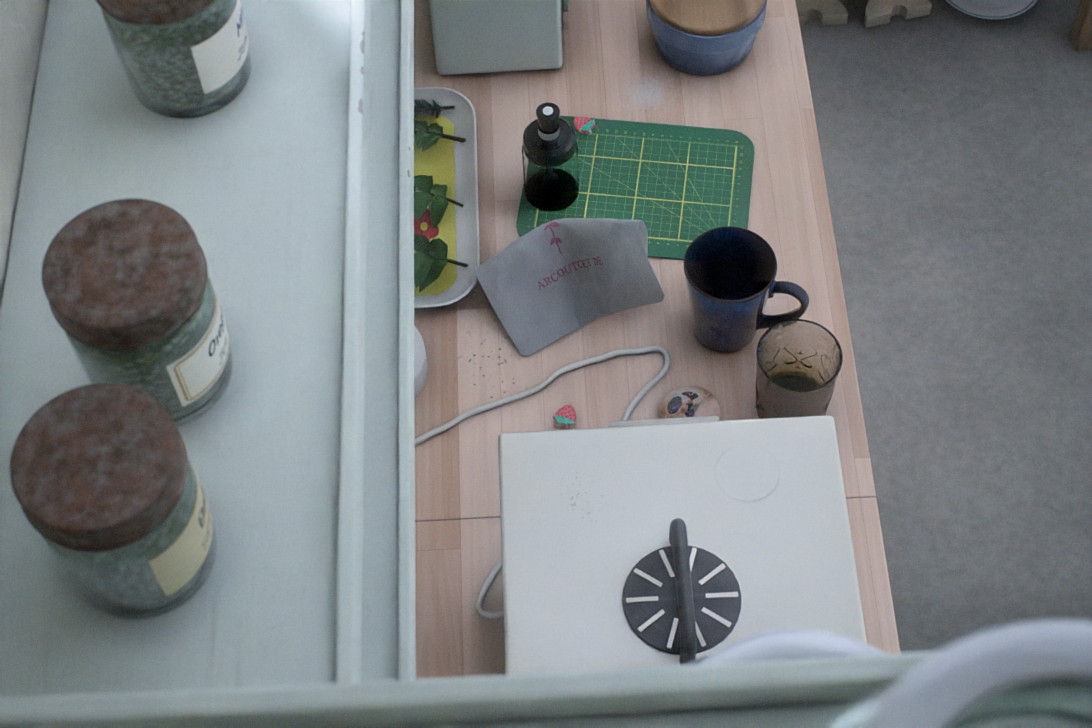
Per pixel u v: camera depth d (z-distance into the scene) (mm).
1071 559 2559
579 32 1963
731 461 1375
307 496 826
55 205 923
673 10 1860
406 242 1211
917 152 2968
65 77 971
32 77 970
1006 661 267
